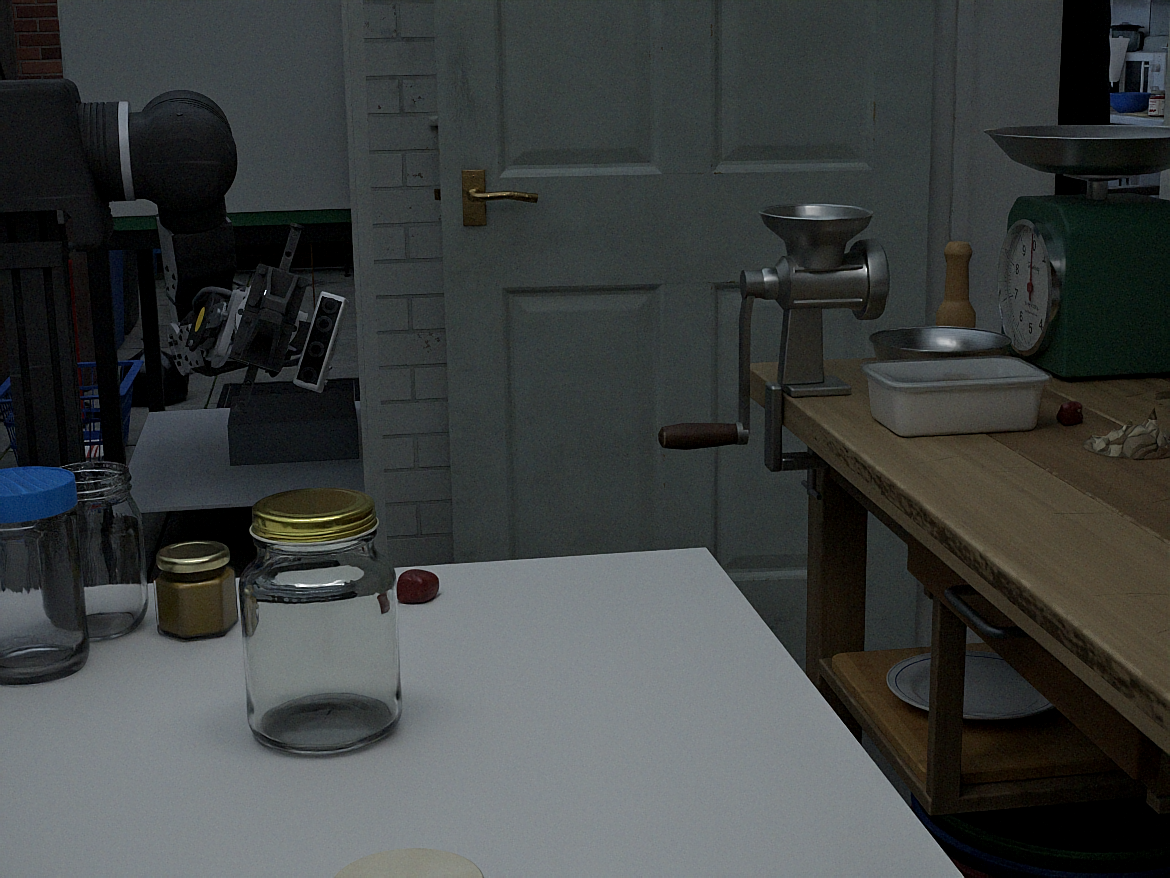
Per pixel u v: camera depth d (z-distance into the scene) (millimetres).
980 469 1532
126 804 1029
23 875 942
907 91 2992
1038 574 1234
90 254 3621
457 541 3135
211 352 1622
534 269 3025
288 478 4050
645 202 3009
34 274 1624
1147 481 1482
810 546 2065
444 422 3542
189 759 1093
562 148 2982
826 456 1710
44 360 1644
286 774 1069
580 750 1098
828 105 2994
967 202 3092
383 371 3497
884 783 1042
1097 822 2037
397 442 3536
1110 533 1331
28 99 1558
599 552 3163
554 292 3046
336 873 940
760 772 1061
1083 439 1637
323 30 3583
